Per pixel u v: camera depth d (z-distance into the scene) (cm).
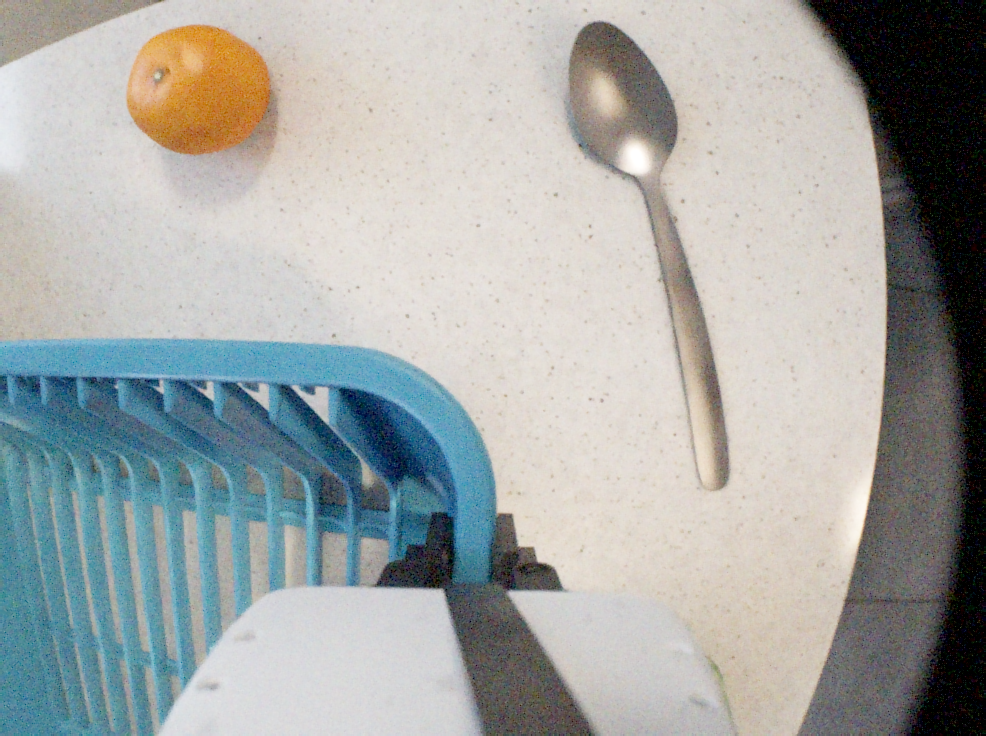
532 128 20.8
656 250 19.9
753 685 21.3
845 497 17.7
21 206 33.4
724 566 21.3
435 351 25.3
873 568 75.5
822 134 14.5
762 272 17.8
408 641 10.9
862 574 77.1
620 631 10.2
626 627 10.4
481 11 20.0
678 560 22.3
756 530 20.2
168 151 28.3
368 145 24.1
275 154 26.1
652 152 18.6
